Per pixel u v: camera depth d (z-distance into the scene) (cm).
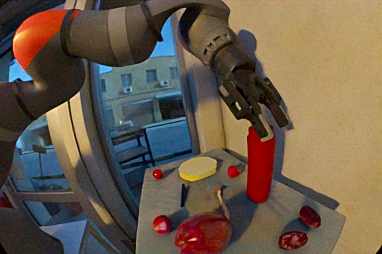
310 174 18.6
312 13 10.5
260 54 28.3
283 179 27.2
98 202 40.8
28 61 7.2
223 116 58.1
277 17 18.4
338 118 12.2
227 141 58.8
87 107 42.4
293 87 21.5
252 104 14.4
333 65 11.1
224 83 14.8
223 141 60.6
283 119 16.1
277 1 16.0
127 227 46.1
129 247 46.2
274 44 22.7
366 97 6.3
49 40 8.1
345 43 7.4
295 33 16.3
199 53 21.0
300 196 14.9
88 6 33.2
